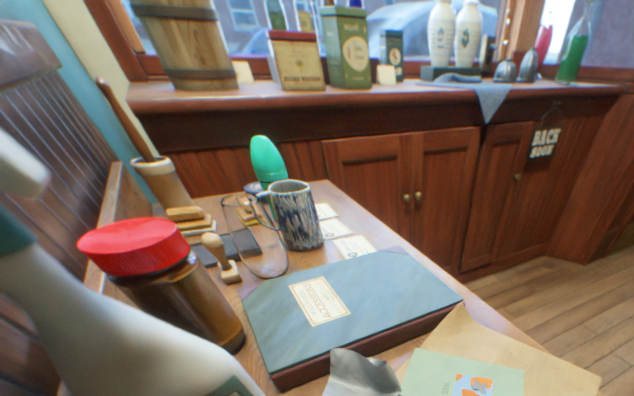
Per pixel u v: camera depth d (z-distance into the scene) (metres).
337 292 0.403
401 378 0.344
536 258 2.177
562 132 1.452
